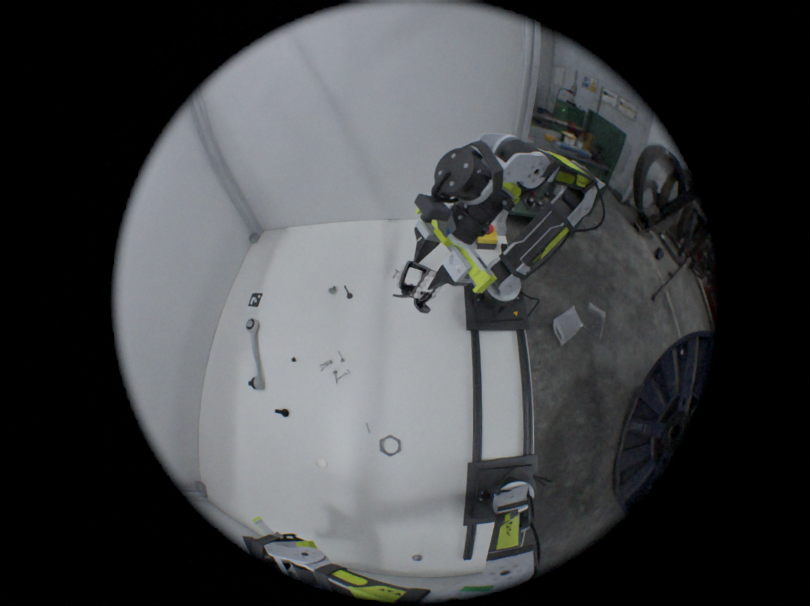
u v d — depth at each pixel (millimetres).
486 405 544
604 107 1709
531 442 464
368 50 329
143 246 290
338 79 404
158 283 378
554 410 1138
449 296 708
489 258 776
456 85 429
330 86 421
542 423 1109
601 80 1350
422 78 417
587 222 1958
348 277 758
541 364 1294
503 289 530
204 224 572
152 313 351
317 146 600
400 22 246
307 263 799
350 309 698
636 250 1777
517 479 378
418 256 405
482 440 498
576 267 1658
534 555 102
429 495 430
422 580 250
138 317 284
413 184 747
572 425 1070
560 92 2690
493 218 311
